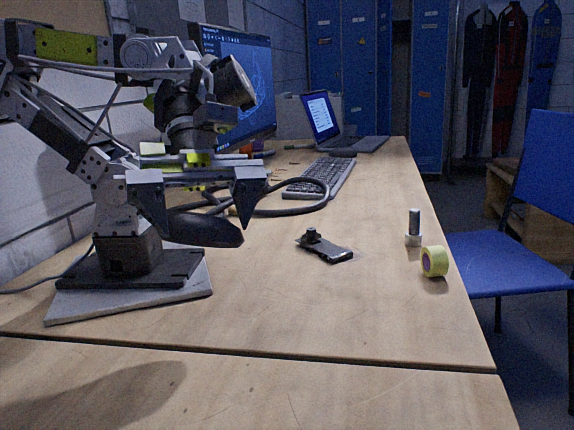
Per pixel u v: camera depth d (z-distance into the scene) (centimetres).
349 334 50.4
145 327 54.6
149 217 49.4
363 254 71.8
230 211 95.9
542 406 130.0
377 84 366.4
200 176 53.8
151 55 53.5
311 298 59.0
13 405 42.3
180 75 54.2
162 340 51.6
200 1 145.0
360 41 357.9
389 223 85.2
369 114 377.2
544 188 128.3
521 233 231.3
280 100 217.9
